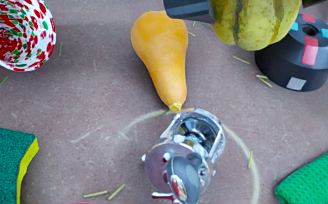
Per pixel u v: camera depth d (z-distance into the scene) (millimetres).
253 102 468
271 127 448
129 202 365
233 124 442
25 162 360
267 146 430
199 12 262
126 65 474
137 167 389
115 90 447
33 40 432
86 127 410
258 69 506
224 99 464
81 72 456
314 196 385
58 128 404
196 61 497
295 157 427
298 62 459
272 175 407
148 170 345
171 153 328
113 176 379
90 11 527
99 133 407
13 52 435
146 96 448
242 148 423
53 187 363
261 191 394
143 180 381
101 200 362
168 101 426
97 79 453
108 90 445
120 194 368
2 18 437
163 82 426
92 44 488
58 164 378
